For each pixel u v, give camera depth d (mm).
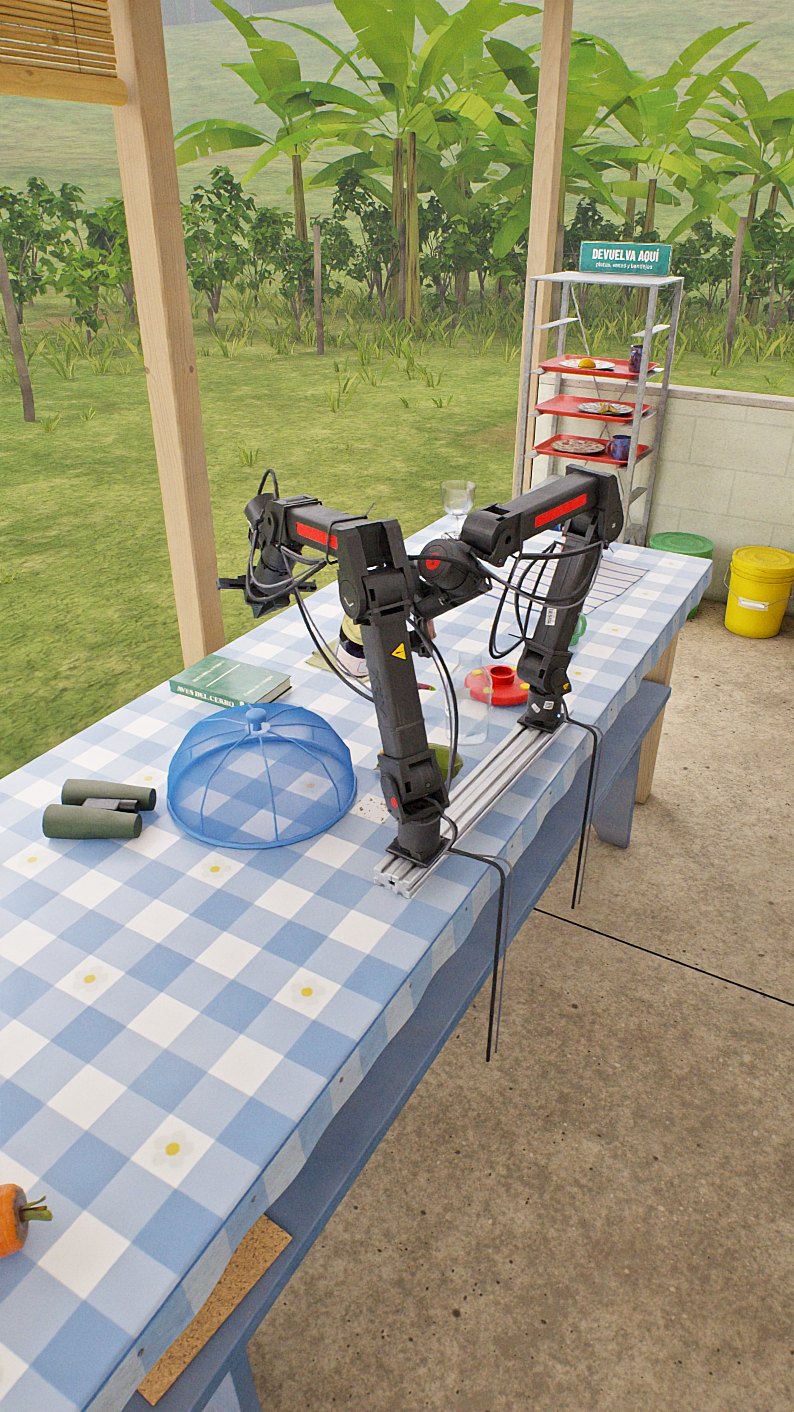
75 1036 1014
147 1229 822
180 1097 946
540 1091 1803
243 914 1190
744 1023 1953
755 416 3583
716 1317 1430
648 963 2107
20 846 1310
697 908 2272
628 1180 1637
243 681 1704
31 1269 789
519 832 1372
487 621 2012
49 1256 799
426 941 1148
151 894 1222
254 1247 1103
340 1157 1213
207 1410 1200
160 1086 957
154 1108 934
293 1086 959
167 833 1339
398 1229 1557
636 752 2324
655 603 2107
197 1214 835
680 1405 1322
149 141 1814
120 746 1549
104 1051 996
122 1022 1032
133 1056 991
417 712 1192
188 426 2130
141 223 1900
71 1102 939
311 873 1263
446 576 1214
